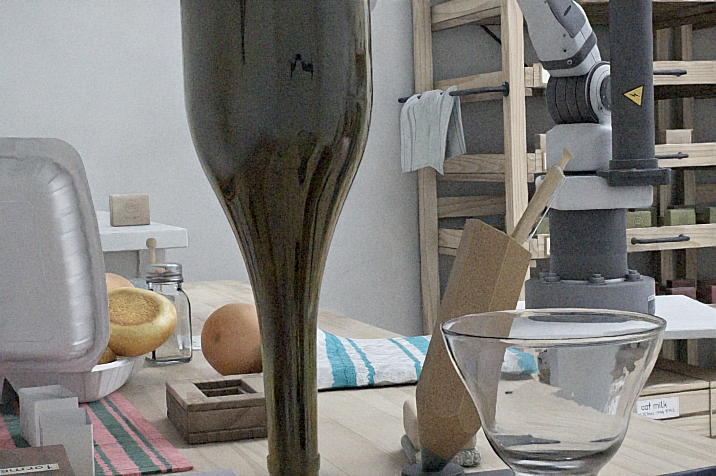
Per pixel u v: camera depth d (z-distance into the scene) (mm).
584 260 1674
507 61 2702
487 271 692
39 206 930
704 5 3124
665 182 1579
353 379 1070
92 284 978
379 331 1405
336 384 1067
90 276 975
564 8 1628
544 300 1673
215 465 828
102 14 2941
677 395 2941
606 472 775
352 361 1111
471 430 697
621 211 1686
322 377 1070
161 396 1072
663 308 1753
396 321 3219
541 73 2723
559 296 1657
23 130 2896
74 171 943
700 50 3469
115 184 2971
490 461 812
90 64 2938
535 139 2826
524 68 2713
